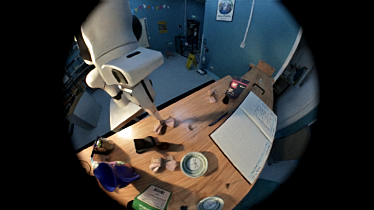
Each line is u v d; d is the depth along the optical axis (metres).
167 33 2.726
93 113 0.762
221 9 0.798
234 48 1.169
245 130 0.246
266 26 0.430
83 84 0.944
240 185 0.095
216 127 0.277
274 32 0.380
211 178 0.138
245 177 0.111
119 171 0.068
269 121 0.257
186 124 0.285
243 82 0.305
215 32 1.296
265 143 0.183
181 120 0.297
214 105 0.356
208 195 0.090
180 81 1.953
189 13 2.387
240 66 1.259
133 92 0.099
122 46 0.054
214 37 1.402
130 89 0.097
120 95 0.393
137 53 0.068
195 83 1.916
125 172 0.081
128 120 0.408
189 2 1.864
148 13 1.534
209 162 0.182
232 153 0.188
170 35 2.889
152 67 0.075
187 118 0.304
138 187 0.081
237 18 0.726
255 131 0.235
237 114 0.305
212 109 0.339
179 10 2.060
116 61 0.051
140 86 0.113
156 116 0.209
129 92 0.099
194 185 0.122
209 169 0.164
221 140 0.228
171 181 0.128
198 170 0.157
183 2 1.772
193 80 2.004
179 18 2.406
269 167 0.413
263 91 0.461
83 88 0.972
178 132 0.260
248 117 0.292
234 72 1.456
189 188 0.113
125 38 0.053
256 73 0.709
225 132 0.249
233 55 1.274
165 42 3.022
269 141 0.184
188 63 2.308
